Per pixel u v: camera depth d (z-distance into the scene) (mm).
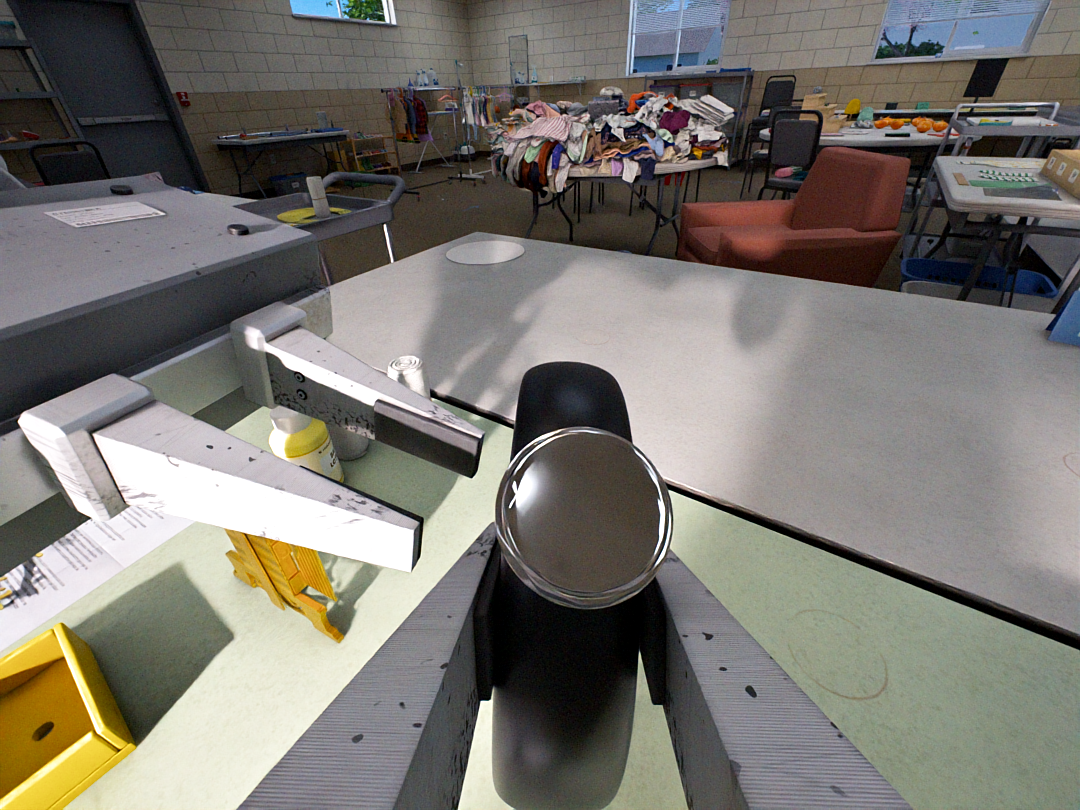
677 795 276
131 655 359
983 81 4035
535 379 98
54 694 329
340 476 499
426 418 125
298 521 100
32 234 122
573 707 68
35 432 91
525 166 2519
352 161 7109
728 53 6520
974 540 419
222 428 150
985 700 312
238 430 601
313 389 135
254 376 139
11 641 371
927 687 320
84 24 4615
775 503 464
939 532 428
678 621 60
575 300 930
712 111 2589
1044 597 372
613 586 51
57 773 272
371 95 7208
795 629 357
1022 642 343
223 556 434
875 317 815
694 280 1000
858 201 2011
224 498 100
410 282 1055
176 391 124
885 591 381
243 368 139
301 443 446
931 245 3028
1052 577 386
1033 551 407
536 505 55
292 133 6121
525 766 72
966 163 2151
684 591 68
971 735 296
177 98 5262
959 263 2386
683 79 6967
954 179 1847
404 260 1198
